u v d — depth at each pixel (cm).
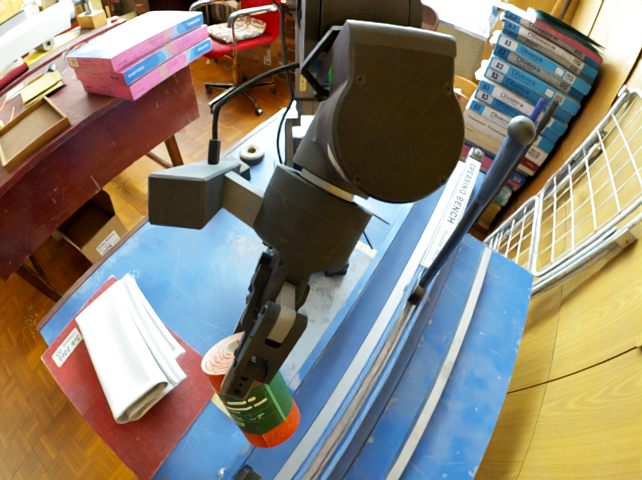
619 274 39.4
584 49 64.2
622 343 31.3
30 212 77.5
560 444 32.9
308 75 15.4
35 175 73.9
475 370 45.1
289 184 17.2
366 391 40.3
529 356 59.0
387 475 34.7
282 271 17.8
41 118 79.4
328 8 13.5
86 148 87.6
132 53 74.7
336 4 13.4
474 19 167.8
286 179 17.3
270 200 18.1
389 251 57.7
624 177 46.7
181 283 51.2
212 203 15.5
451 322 50.0
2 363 96.5
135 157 109.6
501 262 57.8
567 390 39.6
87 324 41.8
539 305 66.9
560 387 42.1
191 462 35.4
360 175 11.5
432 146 11.2
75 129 77.4
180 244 55.7
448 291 53.4
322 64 16.1
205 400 40.6
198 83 233.9
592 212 52.9
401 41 9.7
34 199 77.1
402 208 64.2
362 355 46.3
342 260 19.1
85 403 37.5
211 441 37.5
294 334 15.8
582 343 42.3
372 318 49.9
